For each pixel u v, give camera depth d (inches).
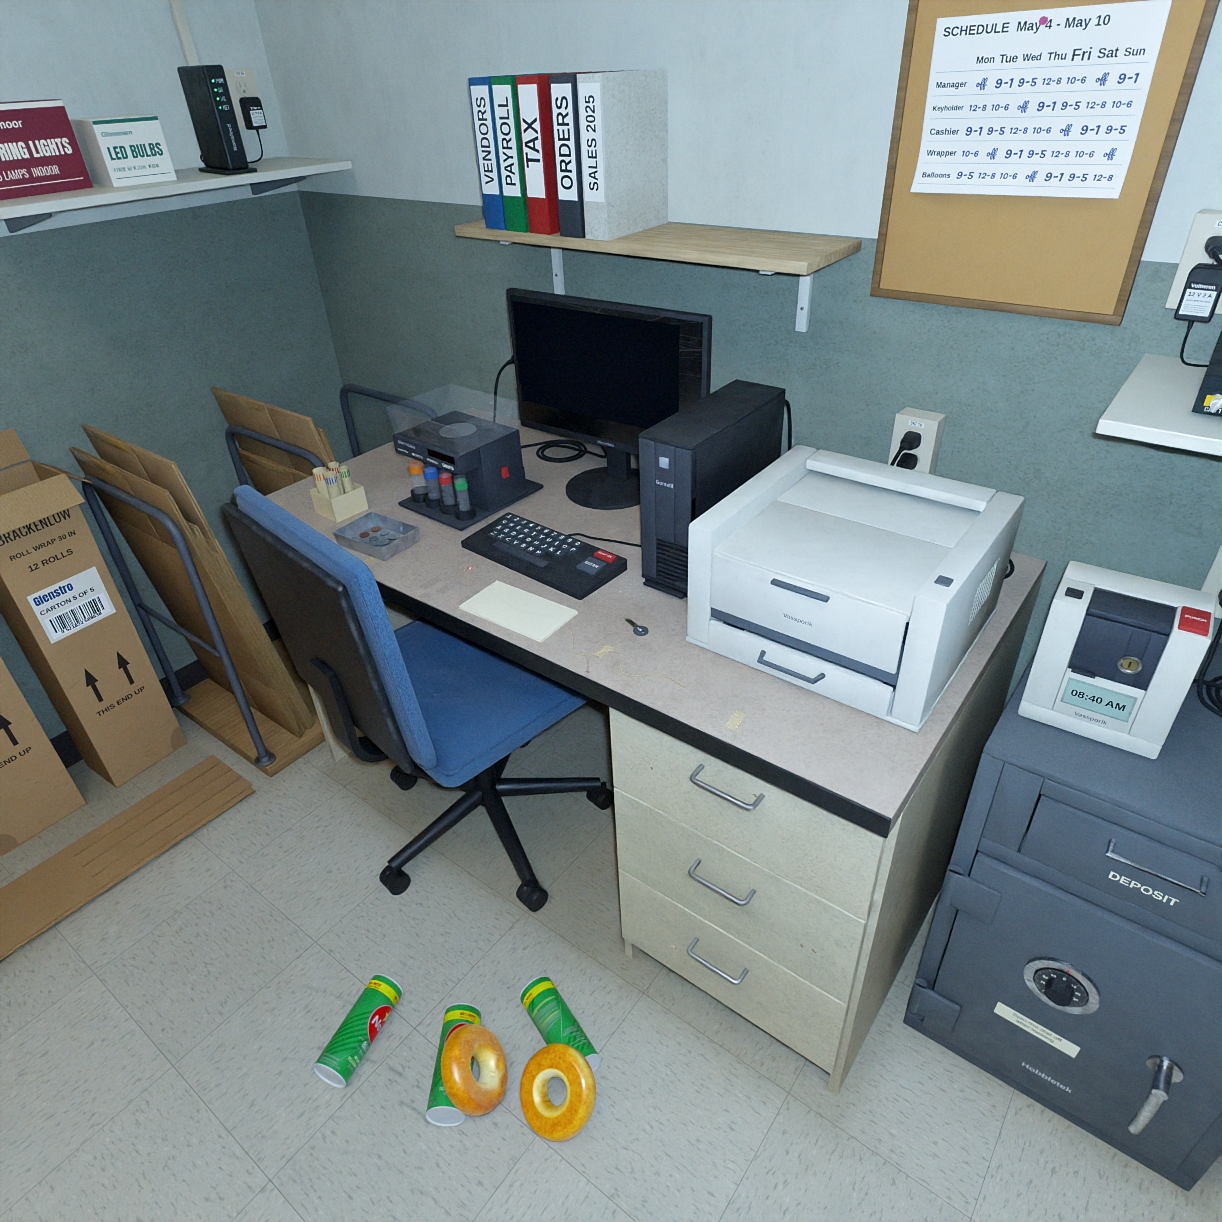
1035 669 42.92
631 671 46.45
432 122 68.91
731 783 44.45
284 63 76.27
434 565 57.10
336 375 94.06
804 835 42.79
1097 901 43.35
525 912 67.14
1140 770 41.38
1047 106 42.92
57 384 72.01
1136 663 39.63
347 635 47.91
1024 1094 54.03
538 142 54.52
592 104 50.84
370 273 82.86
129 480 68.18
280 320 86.58
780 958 49.47
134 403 77.58
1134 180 42.23
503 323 74.85
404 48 67.07
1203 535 48.33
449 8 62.70
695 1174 51.03
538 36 59.28
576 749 82.71
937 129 46.45
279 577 52.60
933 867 57.92
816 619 41.47
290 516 50.67
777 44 49.87
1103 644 40.11
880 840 39.56
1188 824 38.46
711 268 59.57
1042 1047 50.29
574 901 67.83
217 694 90.07
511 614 51.39
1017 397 51.00
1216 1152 46.45
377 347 87.86
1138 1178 49.97
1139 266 44.14
